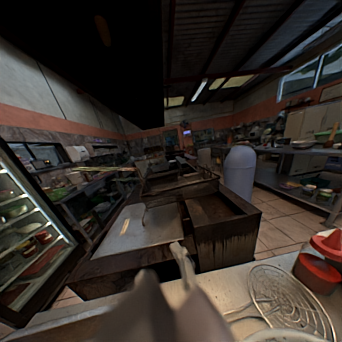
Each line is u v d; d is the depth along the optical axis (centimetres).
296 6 142.5
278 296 21.8
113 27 72.3
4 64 133.1
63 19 60.5
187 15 139.2
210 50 199.6
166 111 480.7
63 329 20.3
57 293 94.2
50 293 89.0
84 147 209.5
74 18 61.1
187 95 378.9
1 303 64.5
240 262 36.8
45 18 58.2
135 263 32.4
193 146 551.0
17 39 44.1
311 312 19.6
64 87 215.8
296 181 167.0
